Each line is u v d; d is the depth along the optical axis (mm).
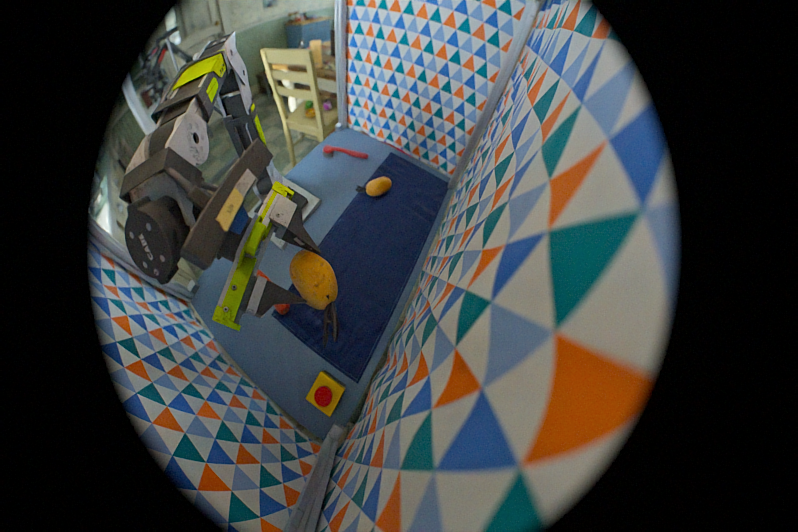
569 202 68
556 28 122
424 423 109
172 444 90
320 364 439
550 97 129
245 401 301
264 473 175
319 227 605
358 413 925
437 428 93
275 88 1022
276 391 391
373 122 779
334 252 574
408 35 466
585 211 55
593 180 54
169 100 125
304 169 708
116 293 154
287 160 1674
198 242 108
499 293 103
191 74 149
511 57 353
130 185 83
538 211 100
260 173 164
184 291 404
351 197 672
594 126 61
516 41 313
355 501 124
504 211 154
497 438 54
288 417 515
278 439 276
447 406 103
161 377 158
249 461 175
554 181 93
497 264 123
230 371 363
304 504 134
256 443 222
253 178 156
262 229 200
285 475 200
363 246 594
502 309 95
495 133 346
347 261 567
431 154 763
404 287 554
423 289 422
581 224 56
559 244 67
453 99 558
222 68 182
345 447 309
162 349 204
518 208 132
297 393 399
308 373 425
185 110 131
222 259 512
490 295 113
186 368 233
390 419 170
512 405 60
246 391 336
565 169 84
